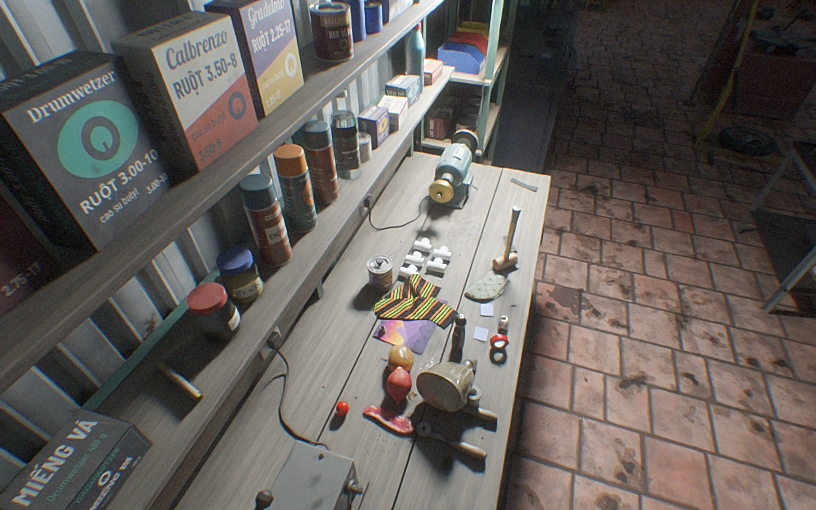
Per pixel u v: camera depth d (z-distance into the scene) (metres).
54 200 0.434
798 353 2.319
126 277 0.472
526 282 1.508
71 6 0.740
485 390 1.201
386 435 1.103
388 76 2.242
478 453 1.049
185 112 0.559
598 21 6.942
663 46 6.088
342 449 1.075
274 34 0.715
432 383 1.116
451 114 2.336
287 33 0.752
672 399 2.105
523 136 3.128
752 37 4.253
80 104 0.436
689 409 2.068
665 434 1.976
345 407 1.122
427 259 1.584
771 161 3.784
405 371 1.168
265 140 0.679
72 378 0.905
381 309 1.394
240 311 0.826
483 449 1.082
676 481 1.828
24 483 0.533
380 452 1.071
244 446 1.074
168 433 0.651
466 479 1.029
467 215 1.782
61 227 0.464
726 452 1.922
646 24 6.883
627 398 2.103
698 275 2.739
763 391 2.148
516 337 1.335
